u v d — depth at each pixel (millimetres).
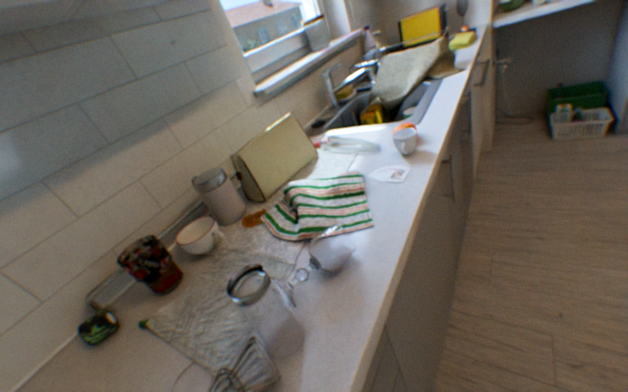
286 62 1323
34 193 548
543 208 1538
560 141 1944
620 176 1535
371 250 512
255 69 1138
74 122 593
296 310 461
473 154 1642
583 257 1251
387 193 637
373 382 486
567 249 1305
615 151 1695
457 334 1173
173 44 757
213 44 857
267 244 630
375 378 490
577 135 1897
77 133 598
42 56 549
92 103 617
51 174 568
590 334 1020
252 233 688
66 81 580
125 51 665
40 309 562
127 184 681
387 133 900
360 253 515
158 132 735
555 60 2104
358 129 1006
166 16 739
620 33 1787
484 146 2128
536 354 1026
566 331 1052
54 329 581
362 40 1688
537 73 2202
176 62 766
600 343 989
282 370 387
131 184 689
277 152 811
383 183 675
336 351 383
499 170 1917
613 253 1220
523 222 1509
